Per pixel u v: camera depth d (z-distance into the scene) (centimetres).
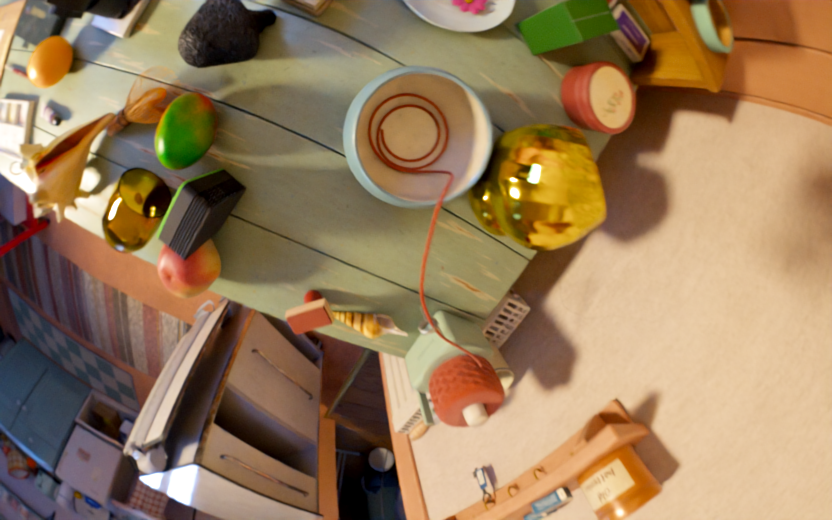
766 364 15.3
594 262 45.9
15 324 65.9
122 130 18.9
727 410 18.1
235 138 24.7
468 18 22.3
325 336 136.1
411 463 66.1
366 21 21.5
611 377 35.4
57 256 71.4
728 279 23.2
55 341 90.0
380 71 24.8
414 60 24.8
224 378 64.9
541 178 21.7
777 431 10.7
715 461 16.5
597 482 22.2
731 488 12.7
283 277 34.3
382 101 24.4
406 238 35.3
